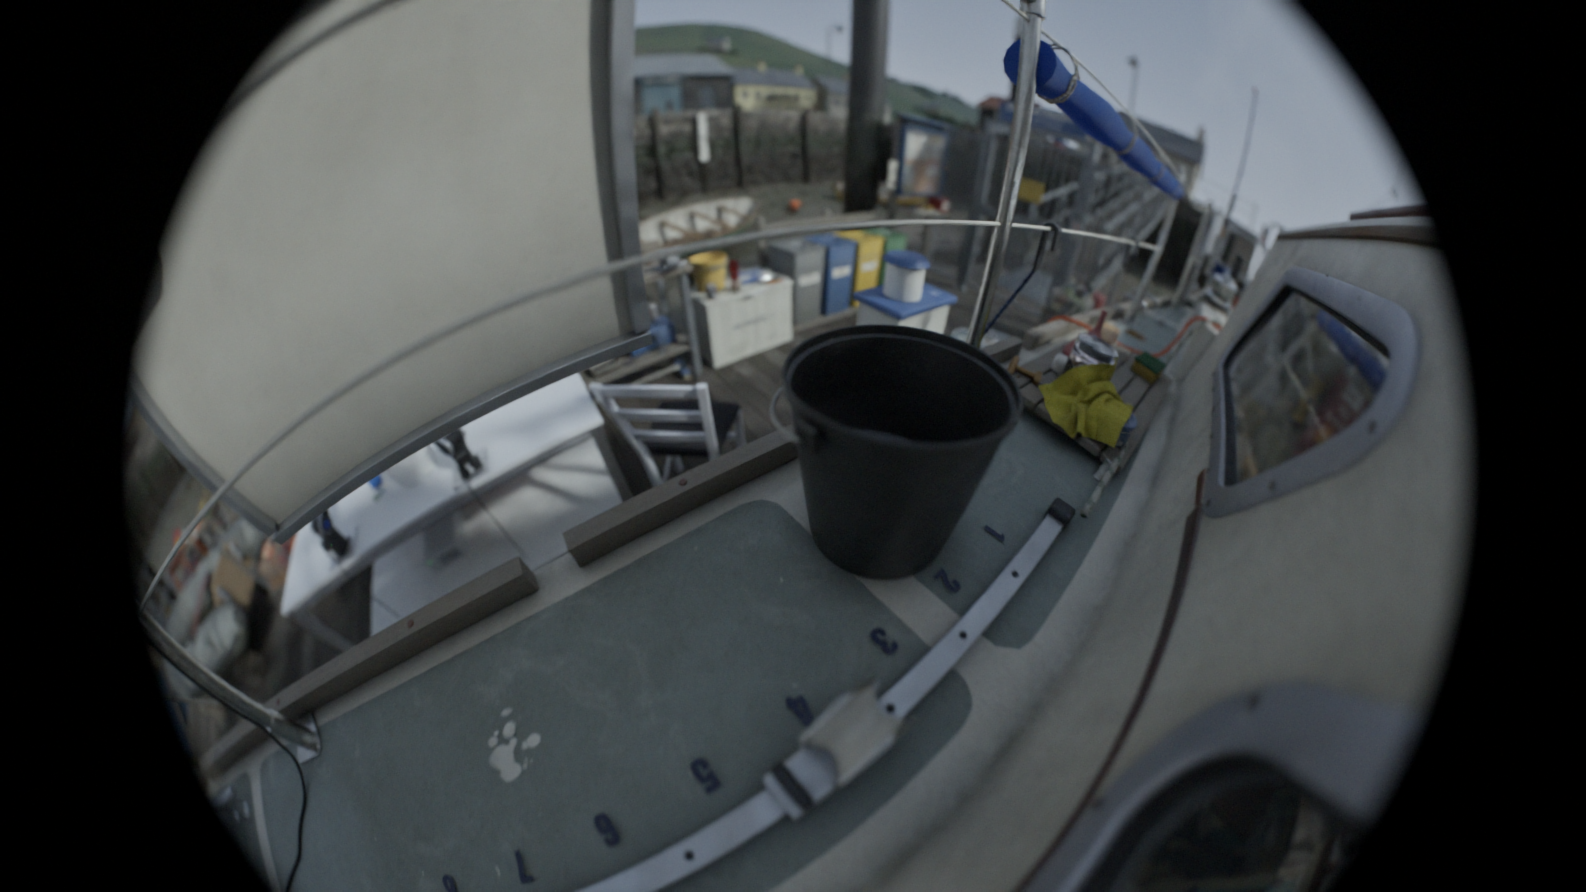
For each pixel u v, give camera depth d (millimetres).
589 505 1663
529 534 1531
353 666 226
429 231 176
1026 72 266
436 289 213
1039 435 579
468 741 239
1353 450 71
